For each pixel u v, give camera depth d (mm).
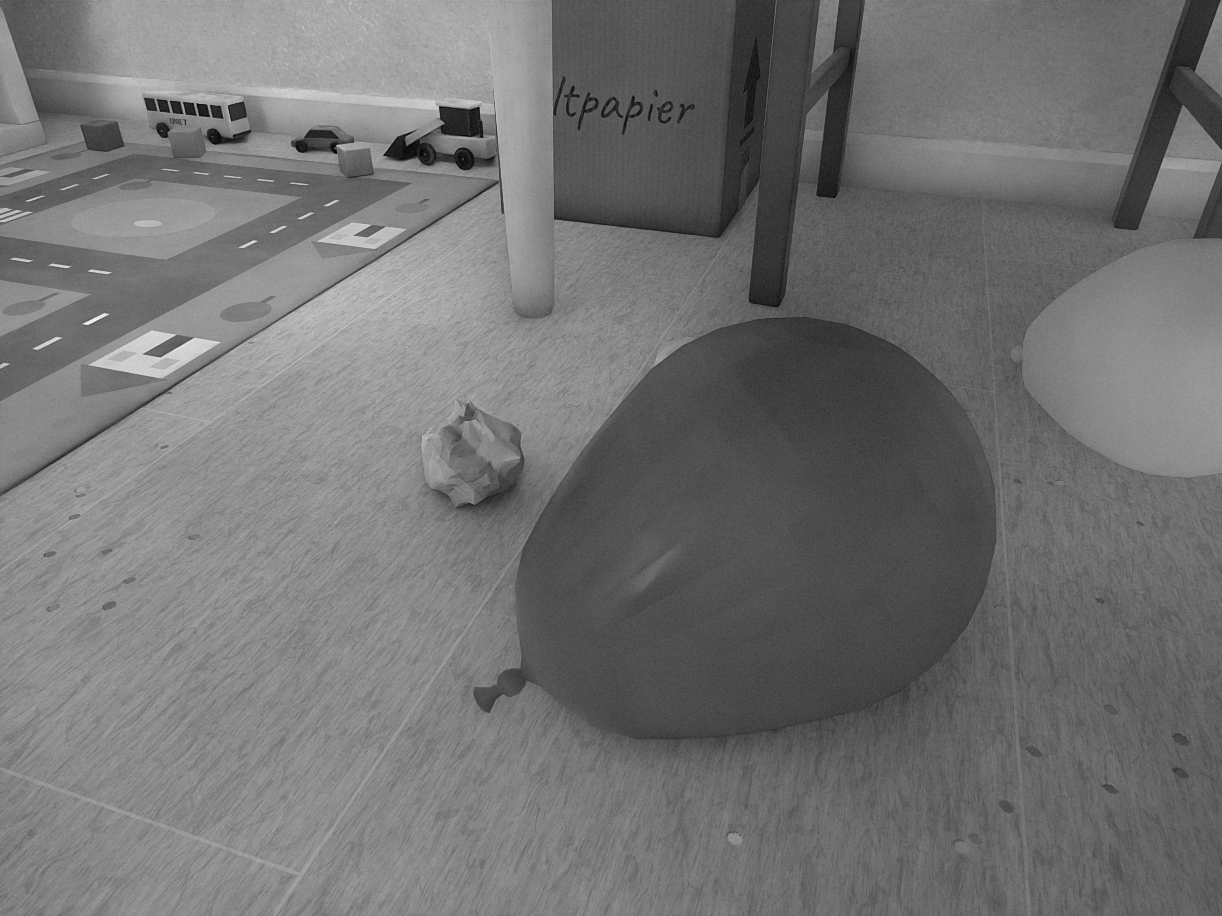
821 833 404
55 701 468
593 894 379
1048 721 460
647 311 904
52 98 1661
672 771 433
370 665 490
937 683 481
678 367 402
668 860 393
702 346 407
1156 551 579
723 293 945
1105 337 591
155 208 1170
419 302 921
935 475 358
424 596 538
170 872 387
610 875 387
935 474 358
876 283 972
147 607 529
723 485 355
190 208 1171
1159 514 613
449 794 421
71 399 734
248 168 1339
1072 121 1166
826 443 350
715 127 1025
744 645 357
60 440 679
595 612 374
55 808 413
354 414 724
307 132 1426
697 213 1085
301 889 381
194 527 595
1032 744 447
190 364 789
